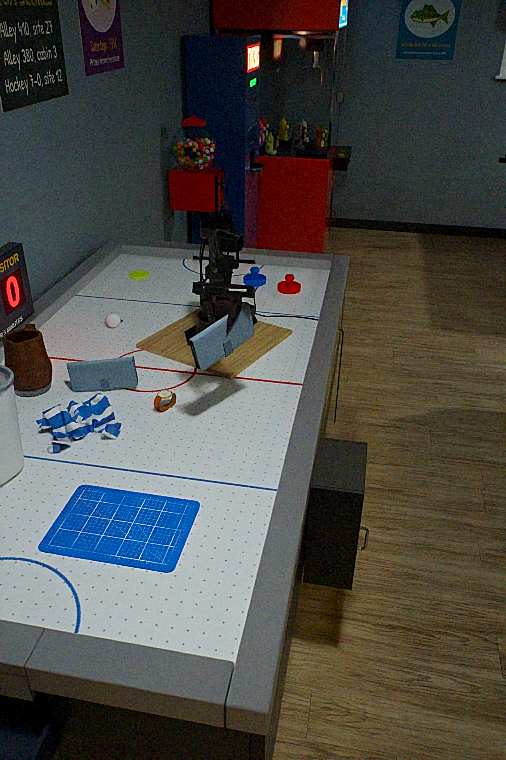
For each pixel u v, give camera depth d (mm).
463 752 1754
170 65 3642
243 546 1345
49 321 2280
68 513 1423
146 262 2809
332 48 5156
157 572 1281
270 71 5328
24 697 1094
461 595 2222
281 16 4218
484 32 4905
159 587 1248
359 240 5565
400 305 4367
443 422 3145
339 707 1862
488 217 5588
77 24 2515
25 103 2202
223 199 3869
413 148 5420
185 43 3753
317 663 1986
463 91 5134
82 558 1309
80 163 2668
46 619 1181
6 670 1062
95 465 1575
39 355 1797
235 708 993
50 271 2514
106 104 2857
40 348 1797
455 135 5308
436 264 5069
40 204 2383
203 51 3756
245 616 1192
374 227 5814
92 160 2778
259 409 1801
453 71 5076
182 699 1008
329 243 5485
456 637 2074
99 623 1174
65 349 2098
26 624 1117
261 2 4199
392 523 2527
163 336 2153
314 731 1800
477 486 2728
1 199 2129
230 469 1567
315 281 2639
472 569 2325
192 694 1008
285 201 4833
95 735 1132
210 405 1816
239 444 1657
